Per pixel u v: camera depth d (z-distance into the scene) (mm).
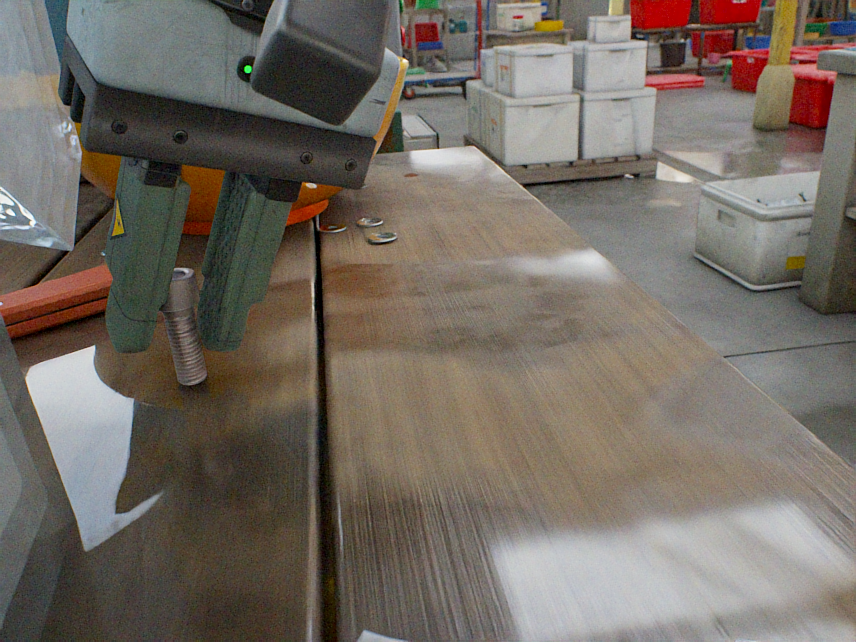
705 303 2243
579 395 275
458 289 382
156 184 236
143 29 200
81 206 599
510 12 5194
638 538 202
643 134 3729
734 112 5509
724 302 2243
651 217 3113
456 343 322
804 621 173
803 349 1930
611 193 3516
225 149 232
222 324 284
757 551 195
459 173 635
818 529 201
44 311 354
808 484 219
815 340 1974
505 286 382
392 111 503
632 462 234
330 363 312
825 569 187
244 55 218
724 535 201
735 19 7664
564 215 3213
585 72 3643
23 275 442
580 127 3710
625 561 194
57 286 368
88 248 487
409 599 186
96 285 369
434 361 307
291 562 200
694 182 3624
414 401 277
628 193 3498
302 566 199
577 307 352
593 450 242
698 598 181
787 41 4582
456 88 7995
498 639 173
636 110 3674
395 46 1239
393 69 246
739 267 2350
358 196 579
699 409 261
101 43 198
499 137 3758
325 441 310
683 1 7494
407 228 490
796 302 2213
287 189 262
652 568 191
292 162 247
